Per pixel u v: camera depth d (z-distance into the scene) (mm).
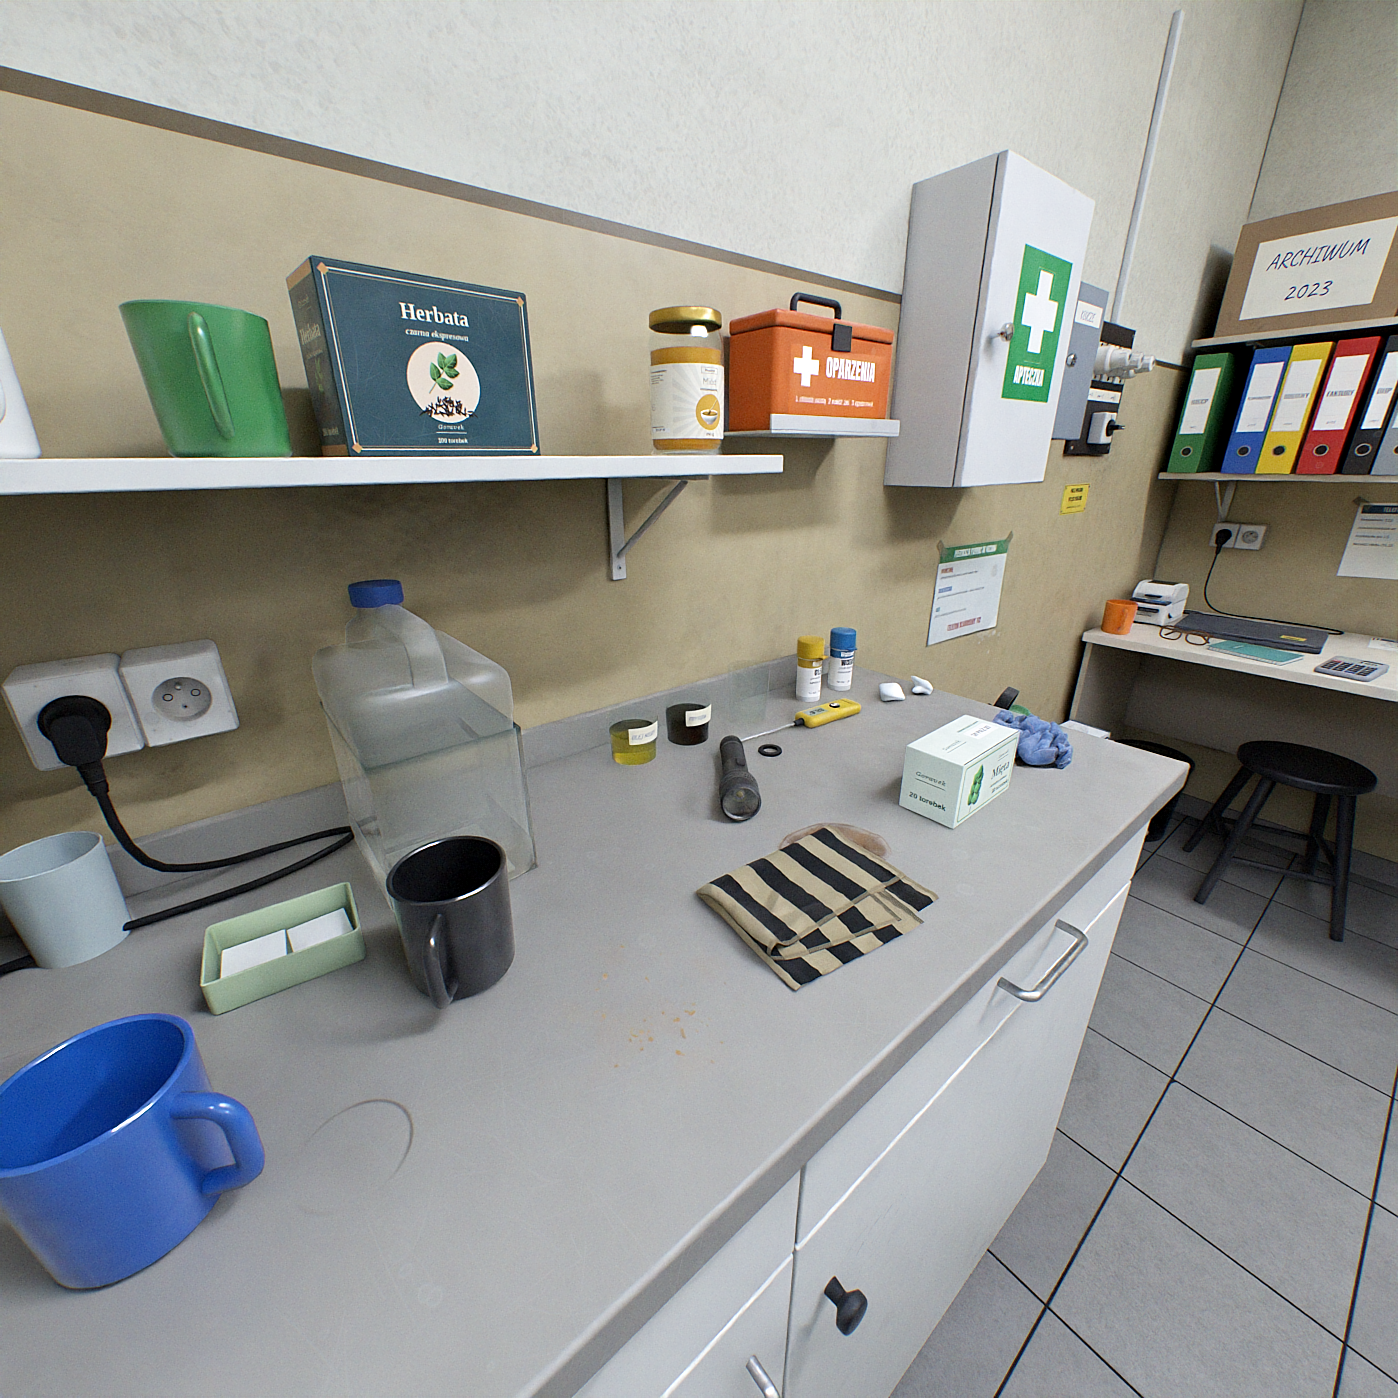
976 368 941
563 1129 362
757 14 721
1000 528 1426
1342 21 1620
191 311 390
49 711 464
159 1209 295
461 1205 325
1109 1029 1456
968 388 956
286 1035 423
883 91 867
